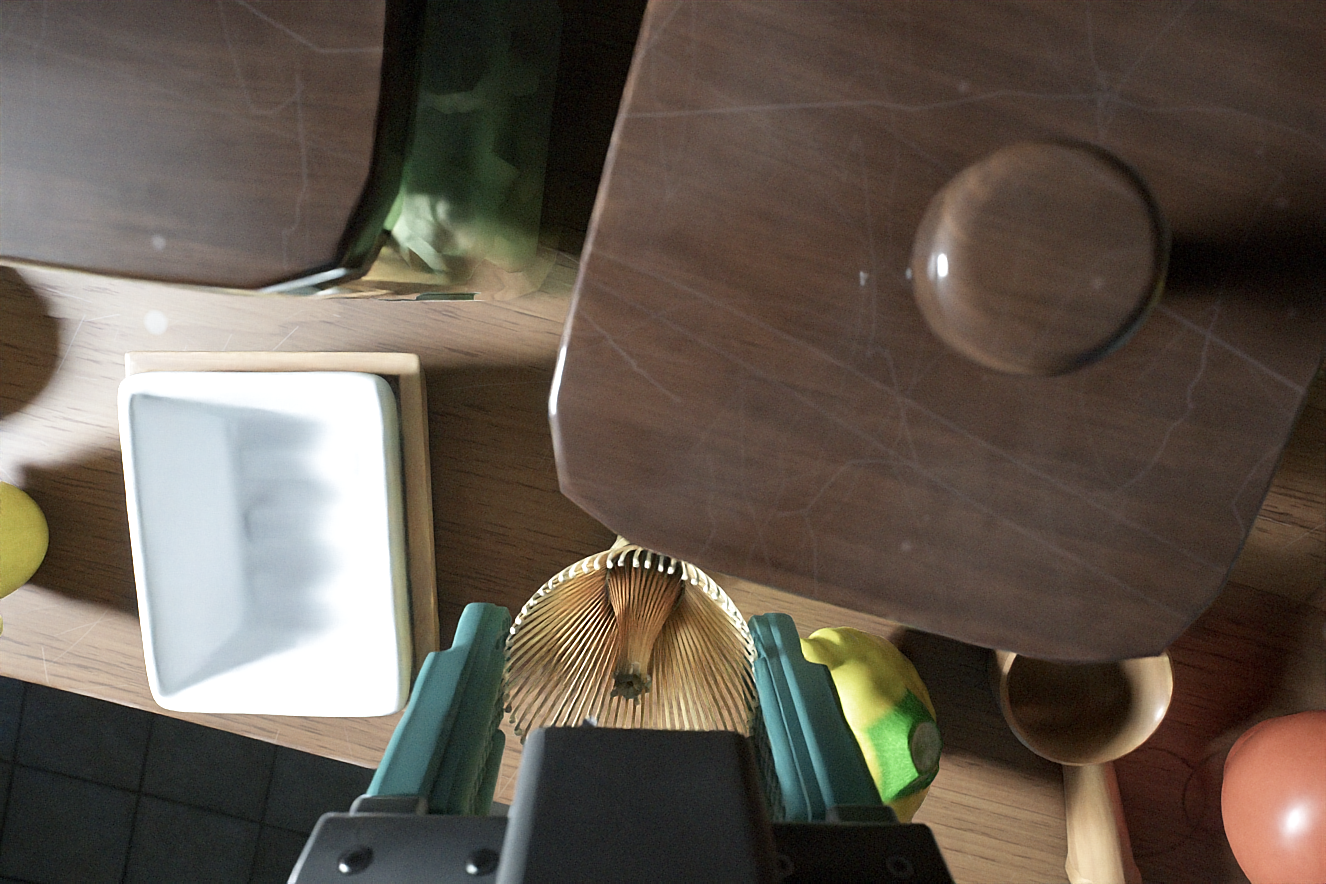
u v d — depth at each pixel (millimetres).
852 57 109
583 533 287
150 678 248
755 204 113
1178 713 291
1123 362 114
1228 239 112
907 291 113
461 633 179
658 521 121
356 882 103
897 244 112
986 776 297
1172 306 113
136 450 236
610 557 176
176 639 251
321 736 303
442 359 279
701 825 89
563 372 118
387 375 244
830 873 110
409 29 116
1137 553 119
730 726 297
